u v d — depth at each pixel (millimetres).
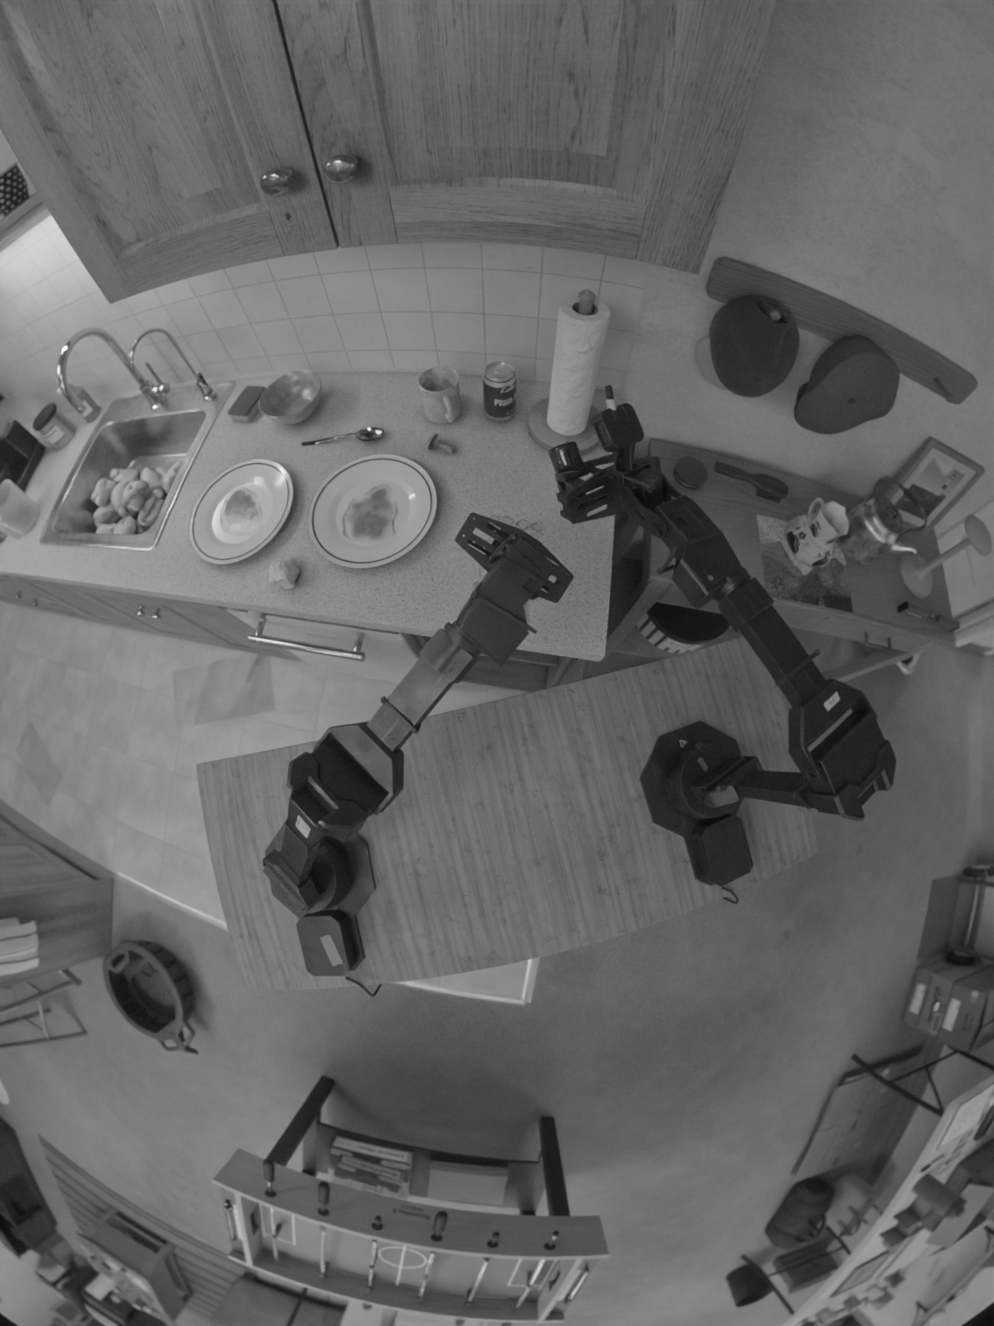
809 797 421
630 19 111
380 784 464
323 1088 1168
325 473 870
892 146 209
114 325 740
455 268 670
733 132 191
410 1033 1319
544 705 819
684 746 782
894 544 833
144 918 1419
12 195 233
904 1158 683
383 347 881
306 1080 1240
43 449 966
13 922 848
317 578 806
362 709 1656
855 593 913
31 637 1786
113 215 273
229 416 935
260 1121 1153
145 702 1677
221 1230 825
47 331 692
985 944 1071
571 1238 537
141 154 206
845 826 1466
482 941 708
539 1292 444
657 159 244
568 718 811
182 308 733
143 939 1391
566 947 700
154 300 694
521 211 329
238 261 386
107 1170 860
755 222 456
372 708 1656
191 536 821
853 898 1377
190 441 1070
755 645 416
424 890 735
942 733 1537
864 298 496
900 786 1490
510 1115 1200
